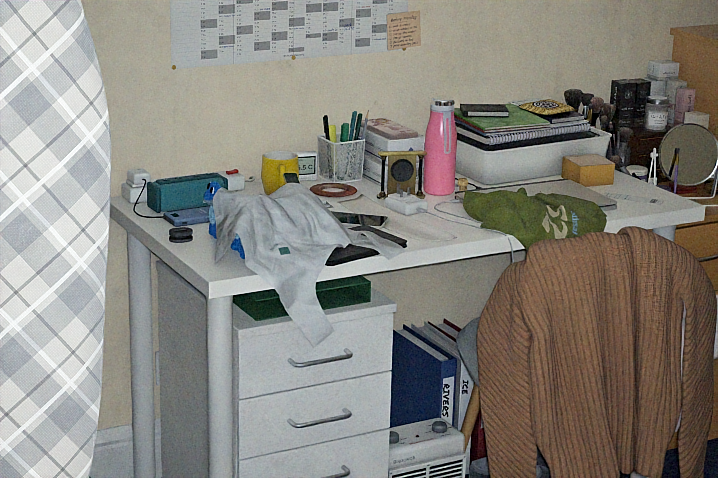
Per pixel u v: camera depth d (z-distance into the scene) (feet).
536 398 9.527
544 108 11.744
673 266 9.505
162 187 10.372
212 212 9.894
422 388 11.919
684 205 10.926
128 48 10.623
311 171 11.275
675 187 11.895
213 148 11.171
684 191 12.387
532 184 11.143
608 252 9.391
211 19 10.856
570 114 11.813
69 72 3.924
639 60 12.854
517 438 9.787
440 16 11.775
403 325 12.340
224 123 11.153
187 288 10.369
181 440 10.935
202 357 10.320
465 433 11.426
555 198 10.747
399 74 11.752
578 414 9.658
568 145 11.538
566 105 11.879
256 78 11.171
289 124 11.417
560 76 12.503
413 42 11.718
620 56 12.743
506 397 9.748
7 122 3.871
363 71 11.590
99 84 4.002
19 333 4.030
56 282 4.038
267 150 11.392
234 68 11.061
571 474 9.754
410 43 11.708
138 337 10.893
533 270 9.462
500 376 9.742
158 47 10.728
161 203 10.389
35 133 3.910
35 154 3.923
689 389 9.735
